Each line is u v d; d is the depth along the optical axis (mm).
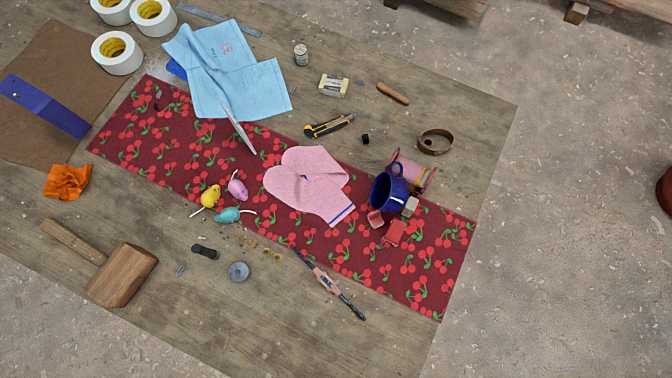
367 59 1116
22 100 837
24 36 1109
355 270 904
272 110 1046
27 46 1095
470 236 941
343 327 861
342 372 830
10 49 1092
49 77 1063
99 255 865
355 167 996
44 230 895
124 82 1065
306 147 1009
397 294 888
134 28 1130
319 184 972
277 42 1128
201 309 866
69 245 878
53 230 892
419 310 877
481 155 1019
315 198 959
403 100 1050
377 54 1123
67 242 880
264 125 1032
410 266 911
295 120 1040
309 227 937
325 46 1128
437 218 954
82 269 890
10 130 1005
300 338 851
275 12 1166
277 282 891
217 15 1154
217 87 1037
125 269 823
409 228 943
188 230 928
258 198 959
